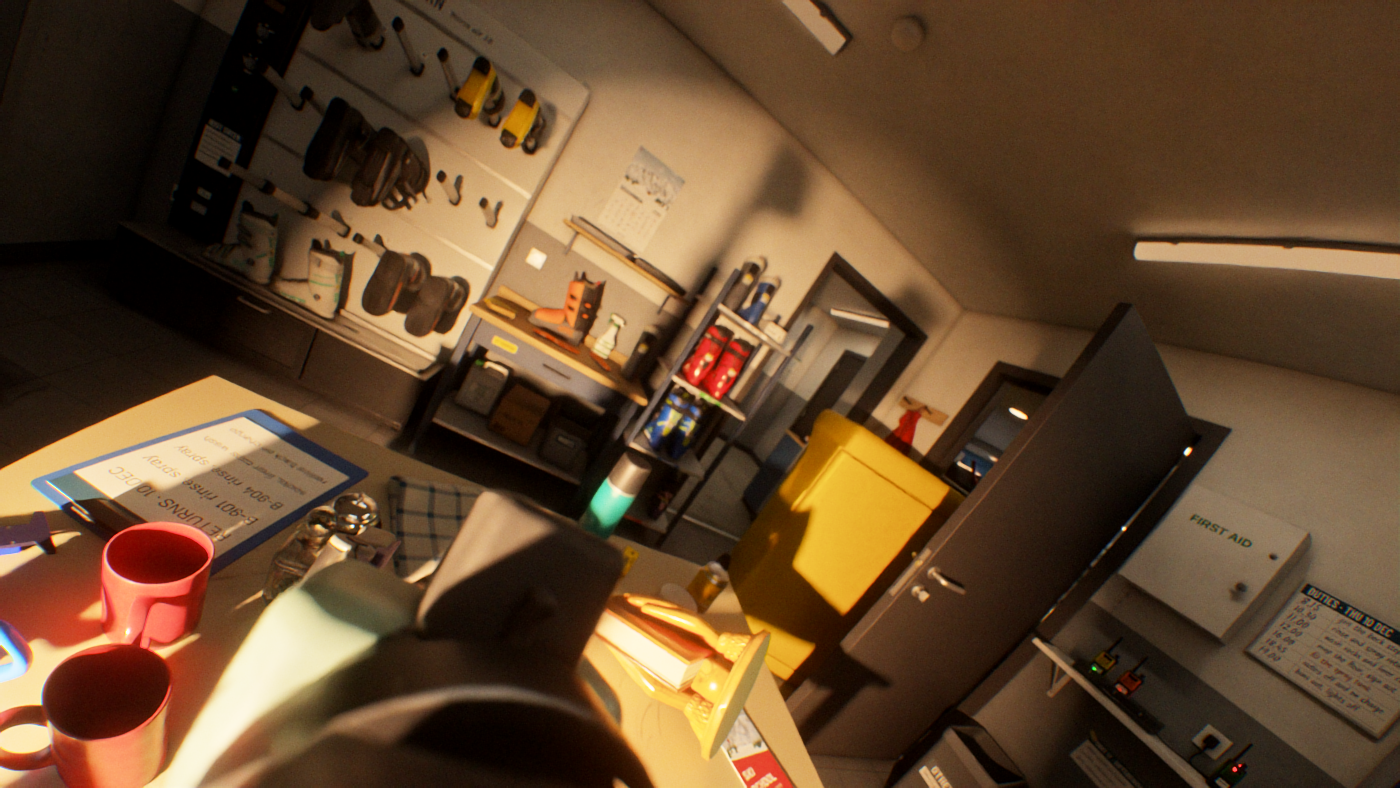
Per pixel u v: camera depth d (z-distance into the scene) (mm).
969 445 8923
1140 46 841
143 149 1524
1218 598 1180
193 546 350
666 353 2510
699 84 2026
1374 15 483
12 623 237
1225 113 829
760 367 2676
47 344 1080
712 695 559
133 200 1597
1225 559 1208
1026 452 1240
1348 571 992
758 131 2169
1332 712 883
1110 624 1497
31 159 1079
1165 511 1500
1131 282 1568
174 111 1544
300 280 1674
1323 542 1076
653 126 2052
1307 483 1171
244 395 640
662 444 2299
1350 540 1016
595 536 61
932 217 2105
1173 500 1492
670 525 2433
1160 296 1520
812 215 2401
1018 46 1045
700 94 2044
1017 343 2421
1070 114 1126
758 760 618
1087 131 1137
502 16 1741
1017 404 4075
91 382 1112
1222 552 1222
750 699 737
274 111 1557
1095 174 1250
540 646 52
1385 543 934
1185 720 1183
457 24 1609
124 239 1373
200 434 523
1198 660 1231
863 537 1861
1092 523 1517
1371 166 665
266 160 1613
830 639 1953
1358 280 879
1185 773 997
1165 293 1487
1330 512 1088
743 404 6179
